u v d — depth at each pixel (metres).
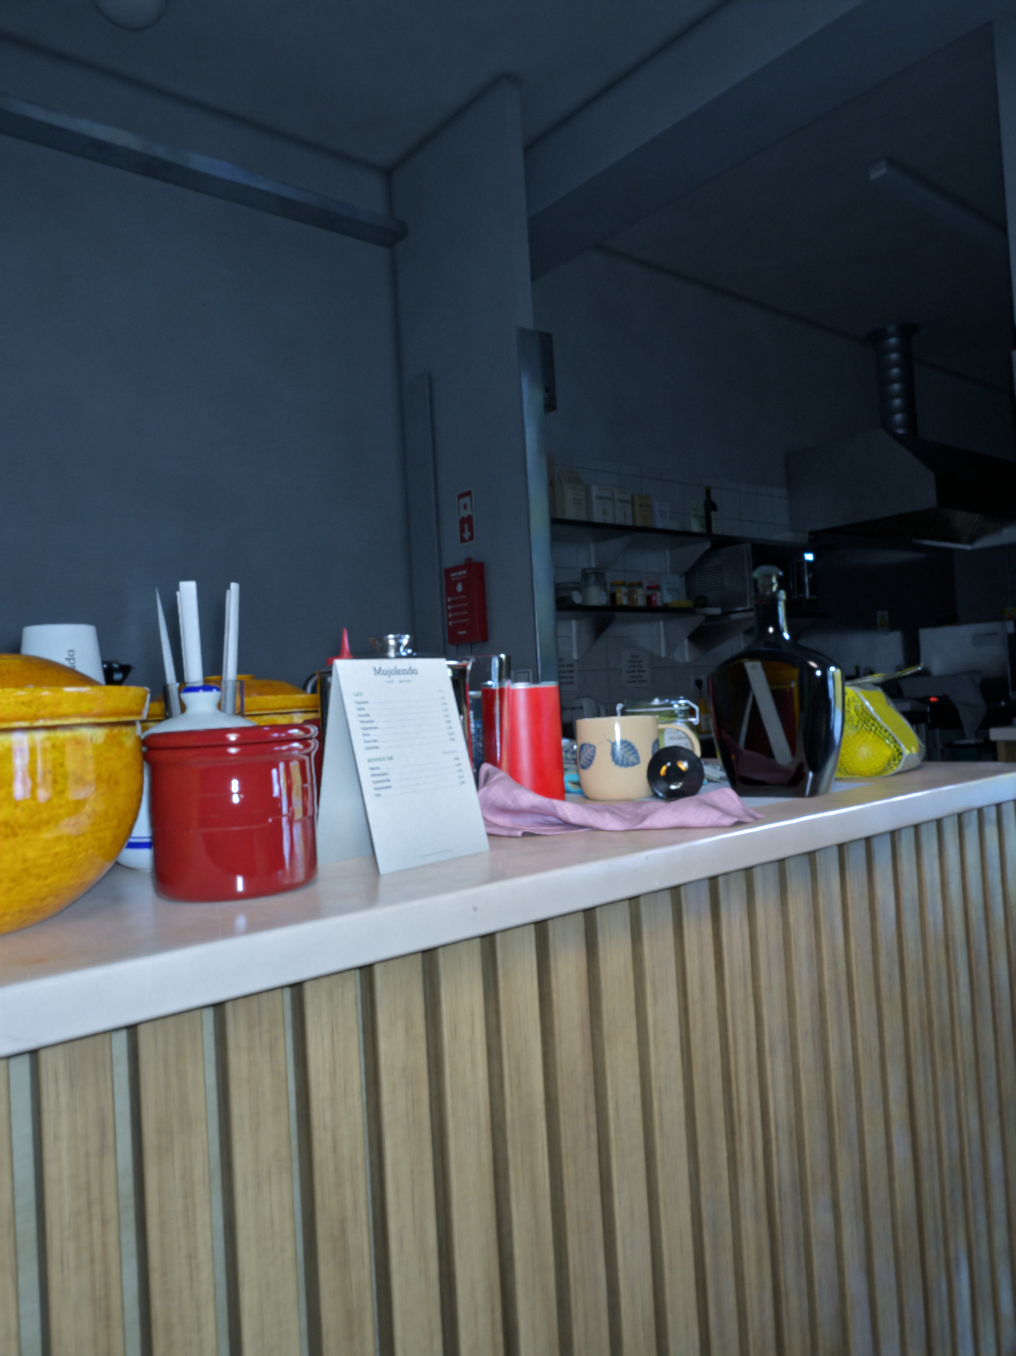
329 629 3.418
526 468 3.100
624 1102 0.684
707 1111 0.740
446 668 0.733
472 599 3.279
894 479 4.789
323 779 0.671
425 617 3.547
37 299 2.866
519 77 3.183
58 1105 0.452
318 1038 0.538
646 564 4.492
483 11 2.869
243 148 3.323
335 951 0.509
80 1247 0.454
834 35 2.678
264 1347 0.507
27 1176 0.461
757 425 5.120
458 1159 0.592
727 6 2.879
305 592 3.367
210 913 0.538
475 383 3.314
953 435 6.536
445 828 0.682
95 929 0.514
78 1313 0.452
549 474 3.924
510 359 3.167
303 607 3.359
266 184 3.146
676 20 2.955
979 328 5.760
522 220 3.171
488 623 3.291
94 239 2.983
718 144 3.183
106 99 3.033
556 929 0.654
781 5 2.736
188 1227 0.486
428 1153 0.579
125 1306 0.486
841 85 2.905
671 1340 0.700
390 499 3.616
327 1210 0.535
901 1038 0.922
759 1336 0.762
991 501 5.010
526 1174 0.625
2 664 0.500
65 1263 0.449
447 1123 0.591
